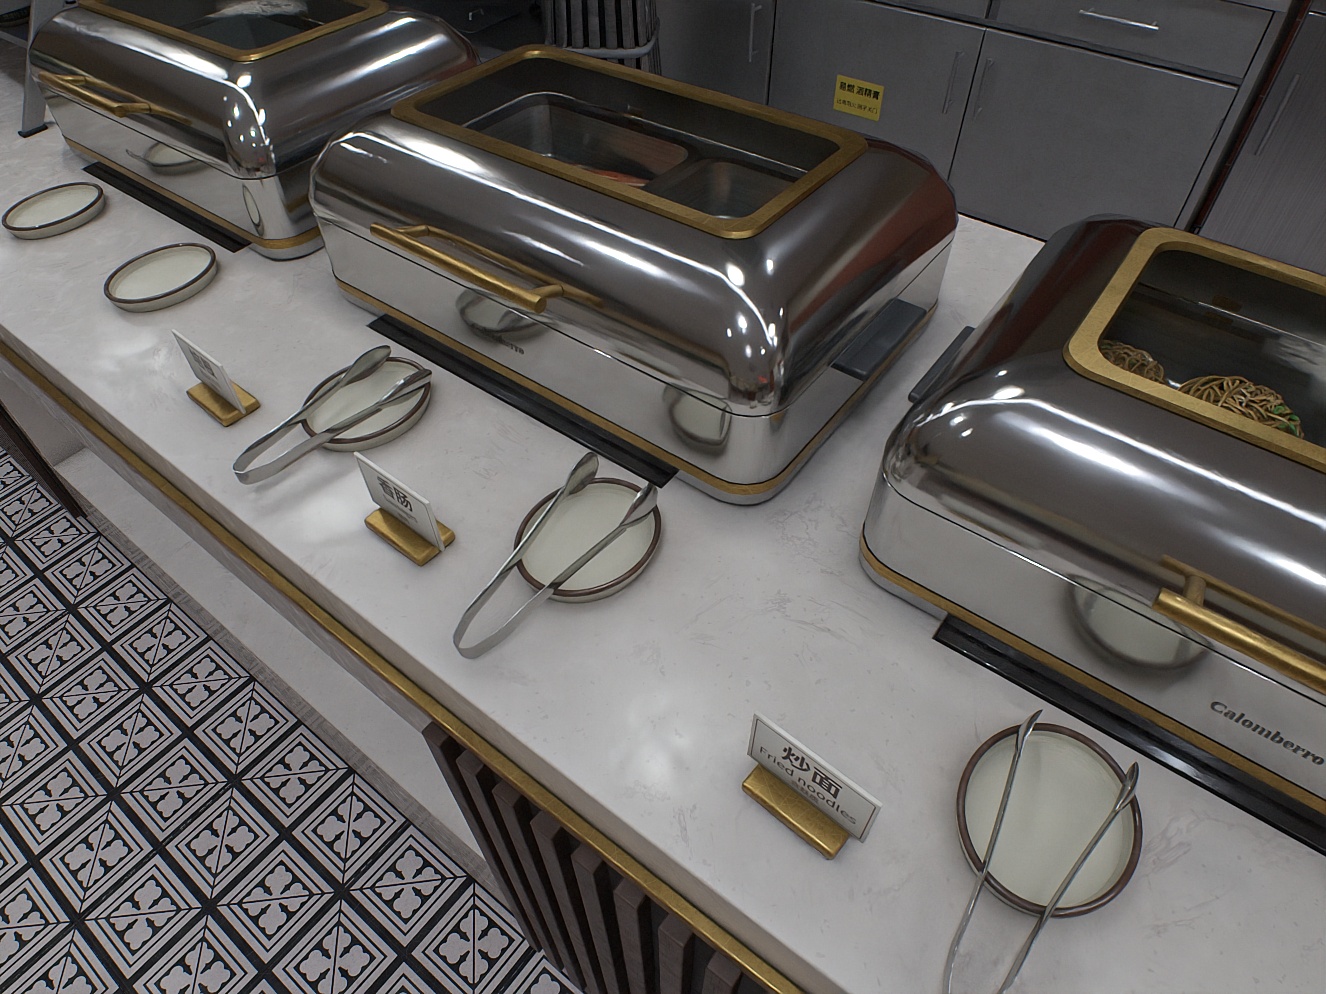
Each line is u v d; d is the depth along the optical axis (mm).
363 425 771
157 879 1325
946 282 925
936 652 605
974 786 530
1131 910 483
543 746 562
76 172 1157
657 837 519
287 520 703
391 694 754
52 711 1533
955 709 574
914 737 561
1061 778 532
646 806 533
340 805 1408
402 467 743
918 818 524
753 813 528
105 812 1401
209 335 883
